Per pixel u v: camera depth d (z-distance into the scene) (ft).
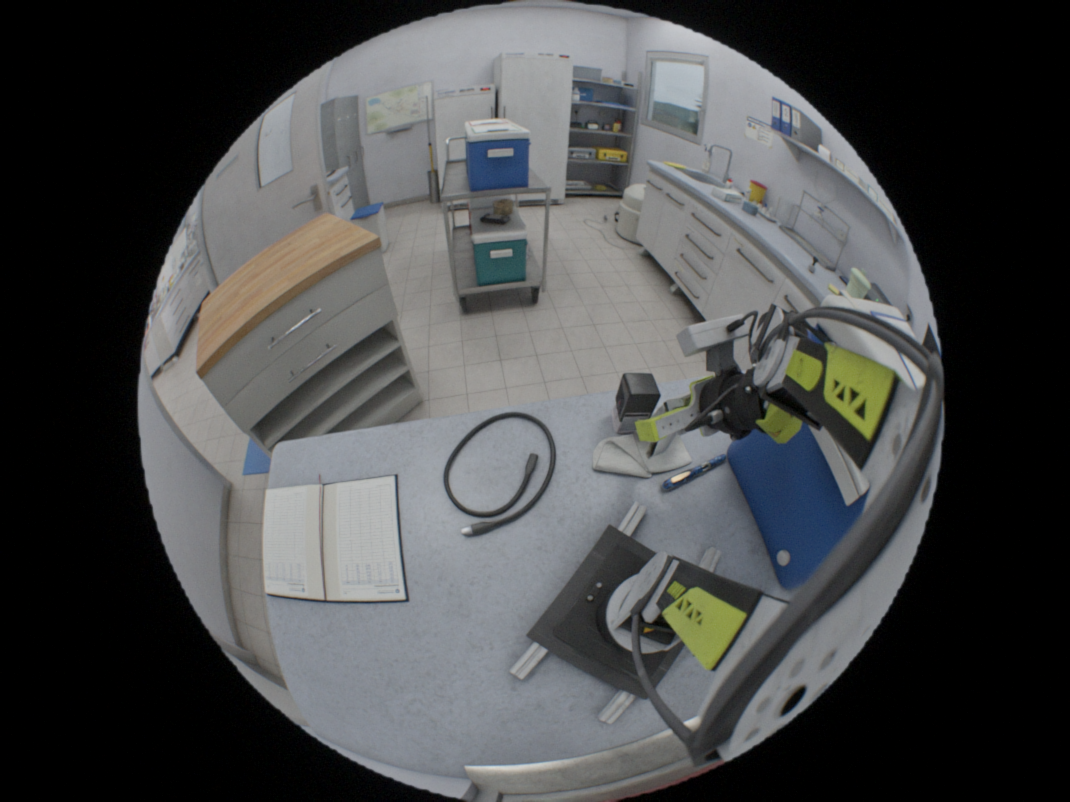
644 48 5.705
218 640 1.220
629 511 1.496
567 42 6.368
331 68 3.848
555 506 1.572
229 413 2.498
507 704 0.988
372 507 1.488
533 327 6.688
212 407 5.187
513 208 6.379
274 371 2.854
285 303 2.551
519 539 1.469
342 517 1.435
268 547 1.246
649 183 6.755
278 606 1.086
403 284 7.628
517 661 1.107
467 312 6.938
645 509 1.498
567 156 10.161
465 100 7.082
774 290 4.257
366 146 8.713
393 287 7.562
